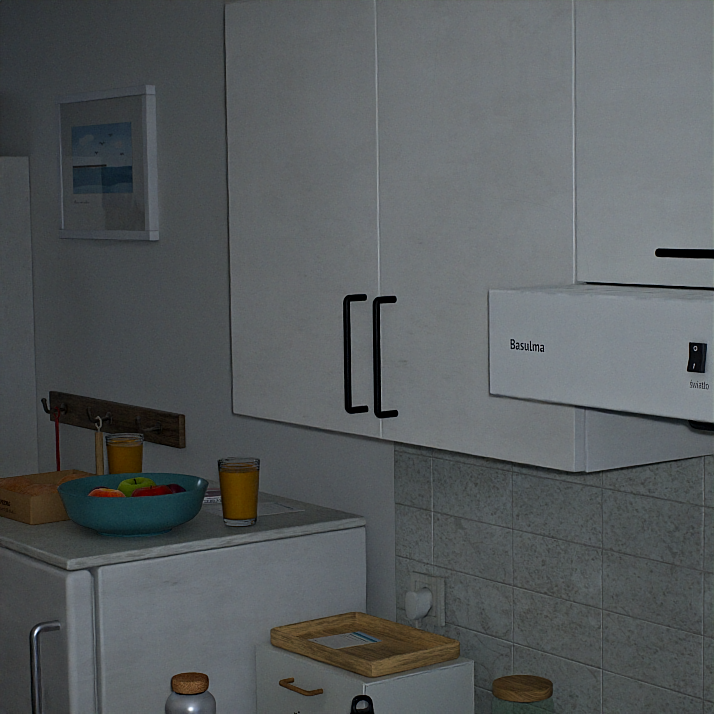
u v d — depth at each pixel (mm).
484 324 2264
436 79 2311
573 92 2102
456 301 2308
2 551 2853
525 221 2186
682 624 2457
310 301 2586
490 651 2807
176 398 3591
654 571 2495
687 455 2258
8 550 2843
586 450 2152
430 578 2903
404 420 2418
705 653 2425
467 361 2297
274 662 2789
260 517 2987
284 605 2896
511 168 2201
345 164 2491
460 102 2274
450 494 2864
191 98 3464
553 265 2150
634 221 2032
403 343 2408
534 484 2693
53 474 3202
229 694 2843
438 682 2677
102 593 2693
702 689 2435
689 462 2426
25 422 4116
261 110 2660
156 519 2787
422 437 2387
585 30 2077
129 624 2725
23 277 4088
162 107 3559
